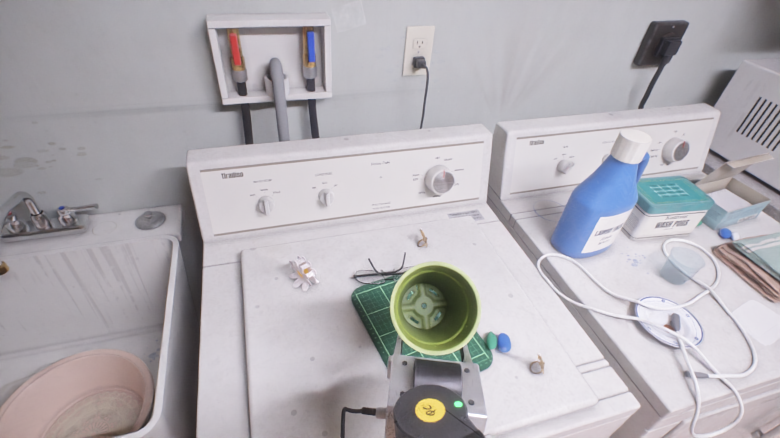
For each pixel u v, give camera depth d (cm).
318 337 70.3
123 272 99.6
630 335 77.3
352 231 94.5
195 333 107.4
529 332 73.6
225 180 84.7
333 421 59.9
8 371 101.3
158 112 91.3
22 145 87.9
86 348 107.2
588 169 110.8
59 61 80.0
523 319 75.6
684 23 112.2
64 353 105.8
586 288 85.5
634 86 125.5
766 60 121.2
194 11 80.9
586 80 118.9
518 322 75.1
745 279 89.5
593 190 83.0
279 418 59.8
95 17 77.1
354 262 83.9
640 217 94.4
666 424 71.8
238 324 74.1
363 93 102.1
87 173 95.7
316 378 64.7
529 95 116.6
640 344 75.9
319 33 88.9
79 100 85.4
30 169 91.5
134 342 109.2
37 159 90.6
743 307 84.0
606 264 91.2
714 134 131.0
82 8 75.7
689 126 114.8
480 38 101.3
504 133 100.7
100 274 98.1
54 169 93.0
